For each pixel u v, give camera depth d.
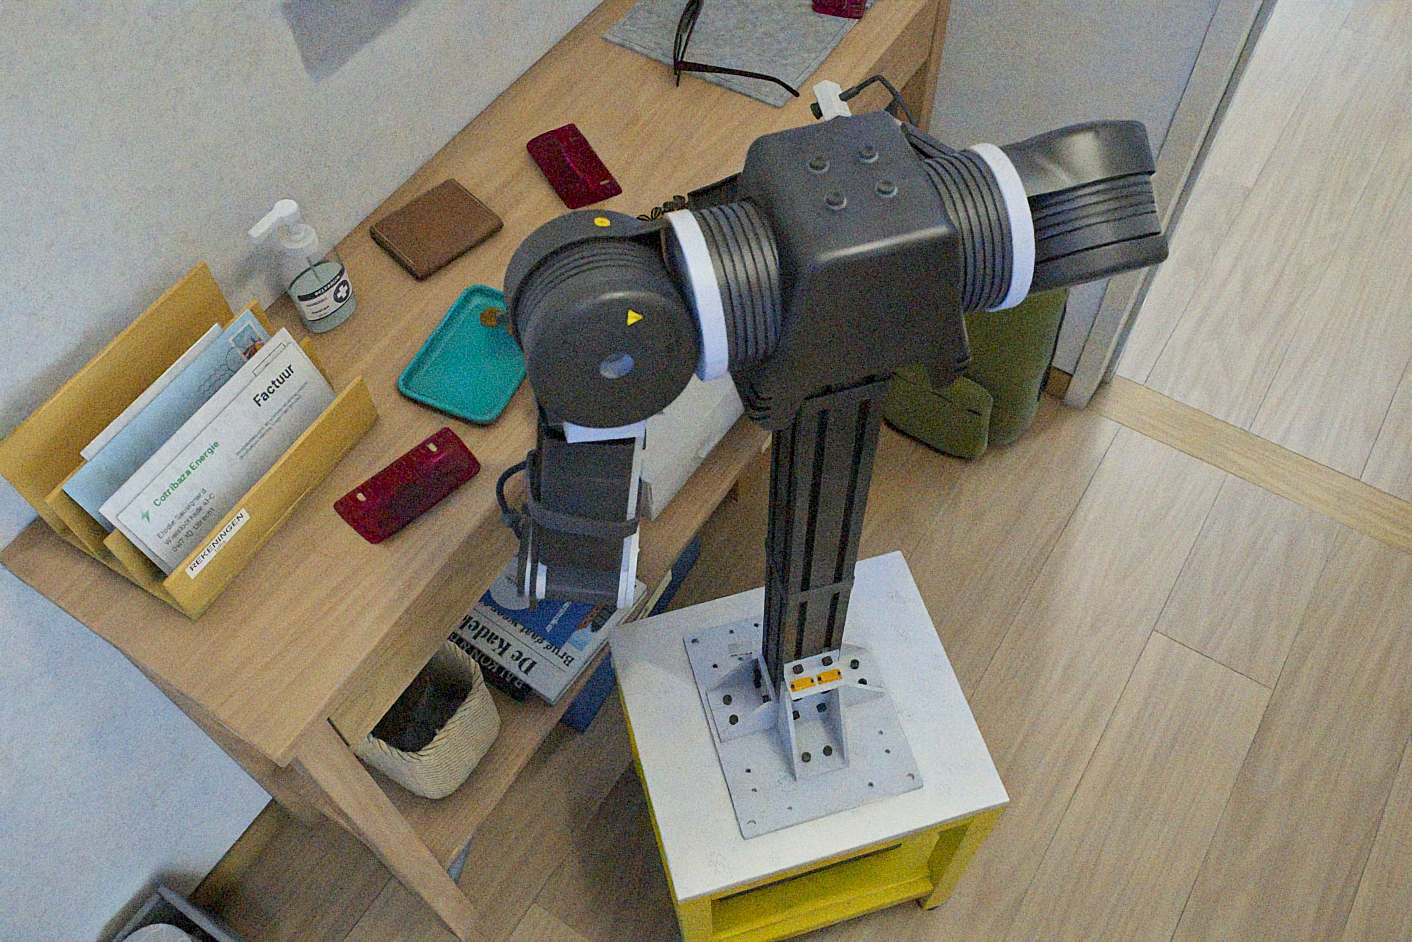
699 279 0.661
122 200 1.004
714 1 1.462
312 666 0.988
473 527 1.060
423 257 1.218
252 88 1.069
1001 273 0.703
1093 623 1.867
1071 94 1.644
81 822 1.334
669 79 1.389
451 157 1.325
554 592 0.835
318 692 0.976
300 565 1.042
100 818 1.361
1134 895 1.640
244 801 1.615
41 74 0.891
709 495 1.756
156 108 0.991
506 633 1.615
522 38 1.376
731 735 1.263
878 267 0.652
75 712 1.243
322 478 1.087
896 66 1.524
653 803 1.249
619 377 0.682
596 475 0.749
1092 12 1.537
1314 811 1.697
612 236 0.676
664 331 0.664
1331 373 2.126
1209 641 1.846
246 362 1.066
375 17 1.160
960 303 0.704
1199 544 1.940
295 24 1.078
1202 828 1.688
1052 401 2.106
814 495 0.909
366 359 1.168
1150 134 1.621
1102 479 2.014
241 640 1.003
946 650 1.848
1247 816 1.696
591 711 1.772
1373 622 1.857
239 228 1.132
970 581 1.913
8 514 1.051
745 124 1.343
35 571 1.045
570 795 1.736
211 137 1.054
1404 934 1.604
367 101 1.203
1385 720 1.769
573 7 1.435
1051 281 0.711
